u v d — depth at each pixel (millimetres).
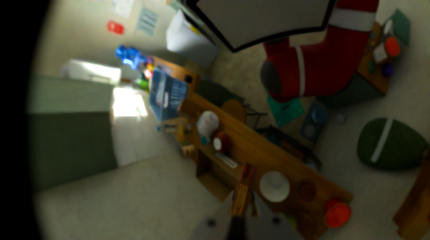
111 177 185
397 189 150
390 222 129
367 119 425
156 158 477
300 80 205
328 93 221
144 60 997
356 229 243
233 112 796
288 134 1300
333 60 161
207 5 91
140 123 567
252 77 1384
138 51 825
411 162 115
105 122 157
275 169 465
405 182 129
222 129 545
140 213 213
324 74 181
